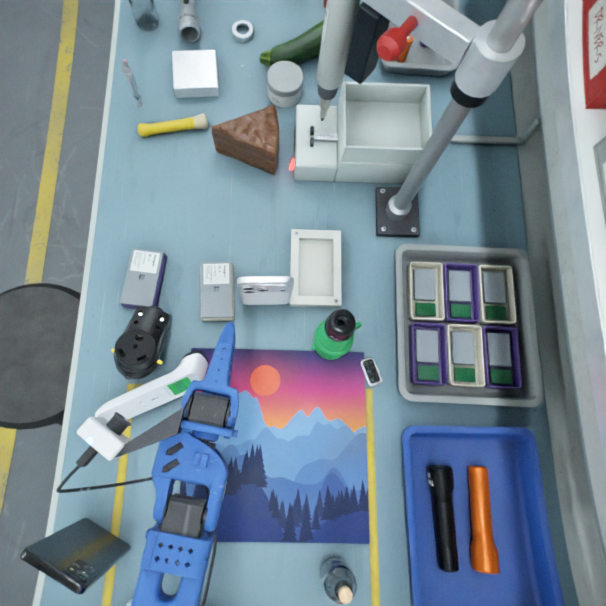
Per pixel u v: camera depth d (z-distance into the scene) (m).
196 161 0.773
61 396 0.953
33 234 1.549
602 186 0.389
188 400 0.400
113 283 0.717
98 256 0.726
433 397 0.664
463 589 0.631
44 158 1.617
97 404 0.673
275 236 0.747
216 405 0.400
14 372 0.960
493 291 0.724
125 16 0.835
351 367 0.697
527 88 0.836
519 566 0.641
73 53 1.723
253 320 0.711
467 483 0.663
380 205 0.756
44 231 1.553
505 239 0.761
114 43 0.825
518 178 0.789
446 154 0.795
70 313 0.995
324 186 0.772
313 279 0.725
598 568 0.652
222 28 0.838
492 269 0.739
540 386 0.674
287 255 0.740
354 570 0.634
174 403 0.677
